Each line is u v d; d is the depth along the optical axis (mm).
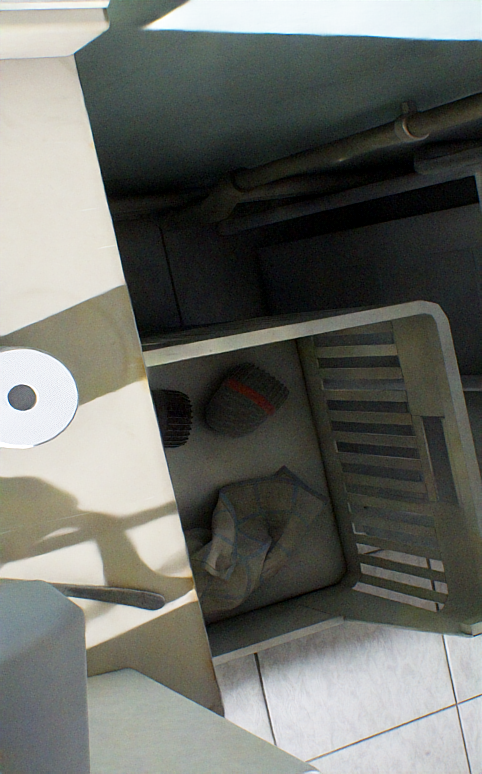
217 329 1081
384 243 1278
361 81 753
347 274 1351
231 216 1522
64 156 486
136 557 503
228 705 1525
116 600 496
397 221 1248
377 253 1293
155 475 507
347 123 960
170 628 511
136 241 1459
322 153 985
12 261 476
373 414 1155
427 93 855
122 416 500
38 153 481
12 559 477
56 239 485
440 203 1683
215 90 702
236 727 413
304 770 368
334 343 1413
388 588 1203
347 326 971
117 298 498
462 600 1105
